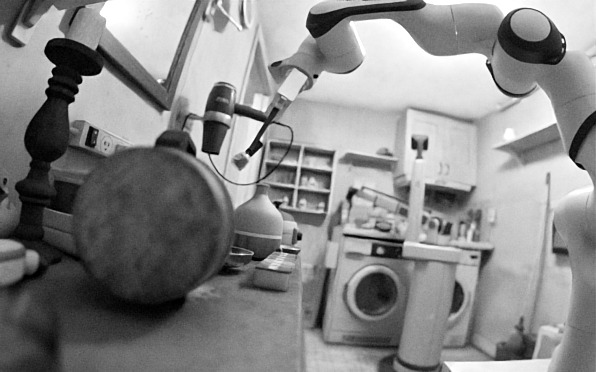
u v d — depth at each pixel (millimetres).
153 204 163
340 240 2013
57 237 240
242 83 1482
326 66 620
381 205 2027
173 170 169
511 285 1655
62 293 154
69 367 84
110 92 483
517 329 1312
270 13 1518
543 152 1510
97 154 455
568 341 283
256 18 1481
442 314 1357
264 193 555
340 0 498
